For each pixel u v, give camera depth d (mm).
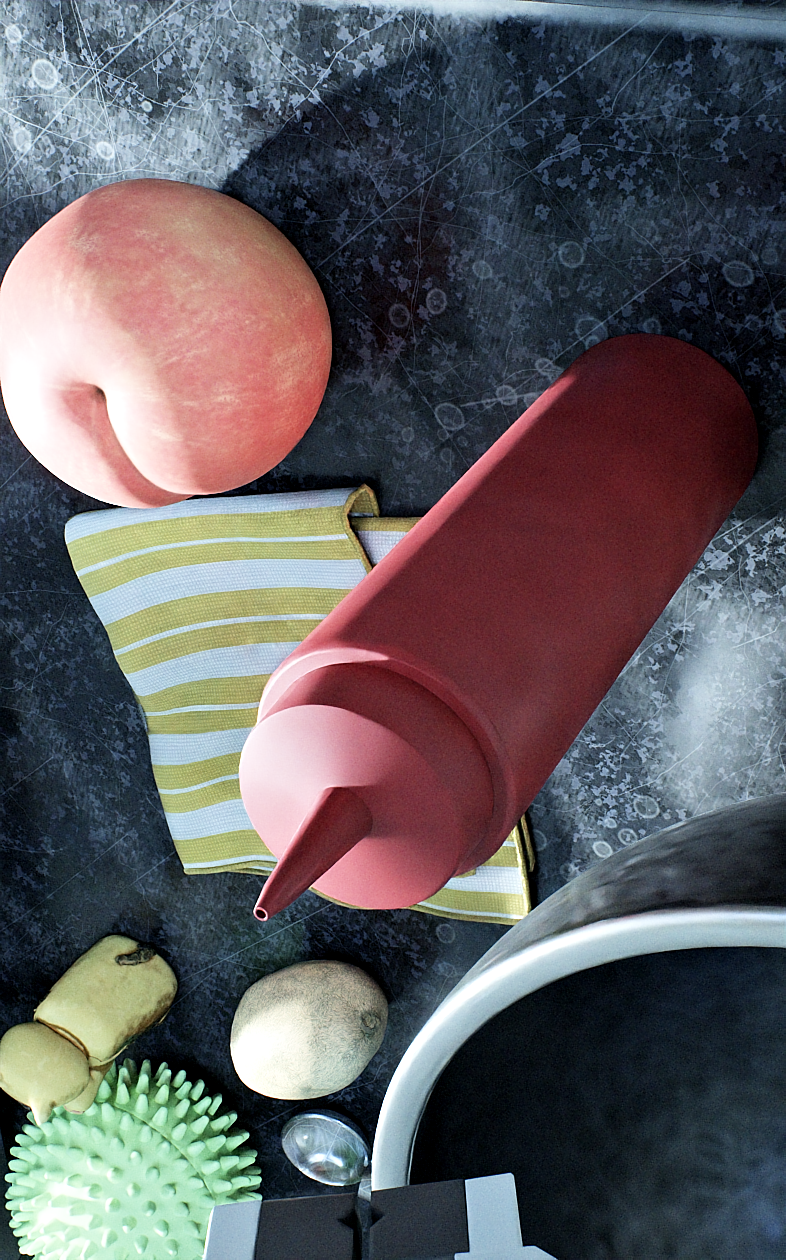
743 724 538
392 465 546
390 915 631
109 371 478
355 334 531
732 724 539
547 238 493
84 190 546
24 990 731
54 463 502
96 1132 656
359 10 485
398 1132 480
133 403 479
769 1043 572
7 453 606
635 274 488
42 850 688
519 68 475
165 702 618
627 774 563
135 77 522
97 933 697
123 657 608
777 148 457
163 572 591
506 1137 548
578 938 425
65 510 607
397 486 549
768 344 481
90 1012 658
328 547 558
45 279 481
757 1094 578
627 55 462
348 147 505
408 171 501
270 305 482
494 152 488
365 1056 621
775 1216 582
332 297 528
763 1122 580
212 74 512
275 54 501
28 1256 816
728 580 518
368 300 524
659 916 414
